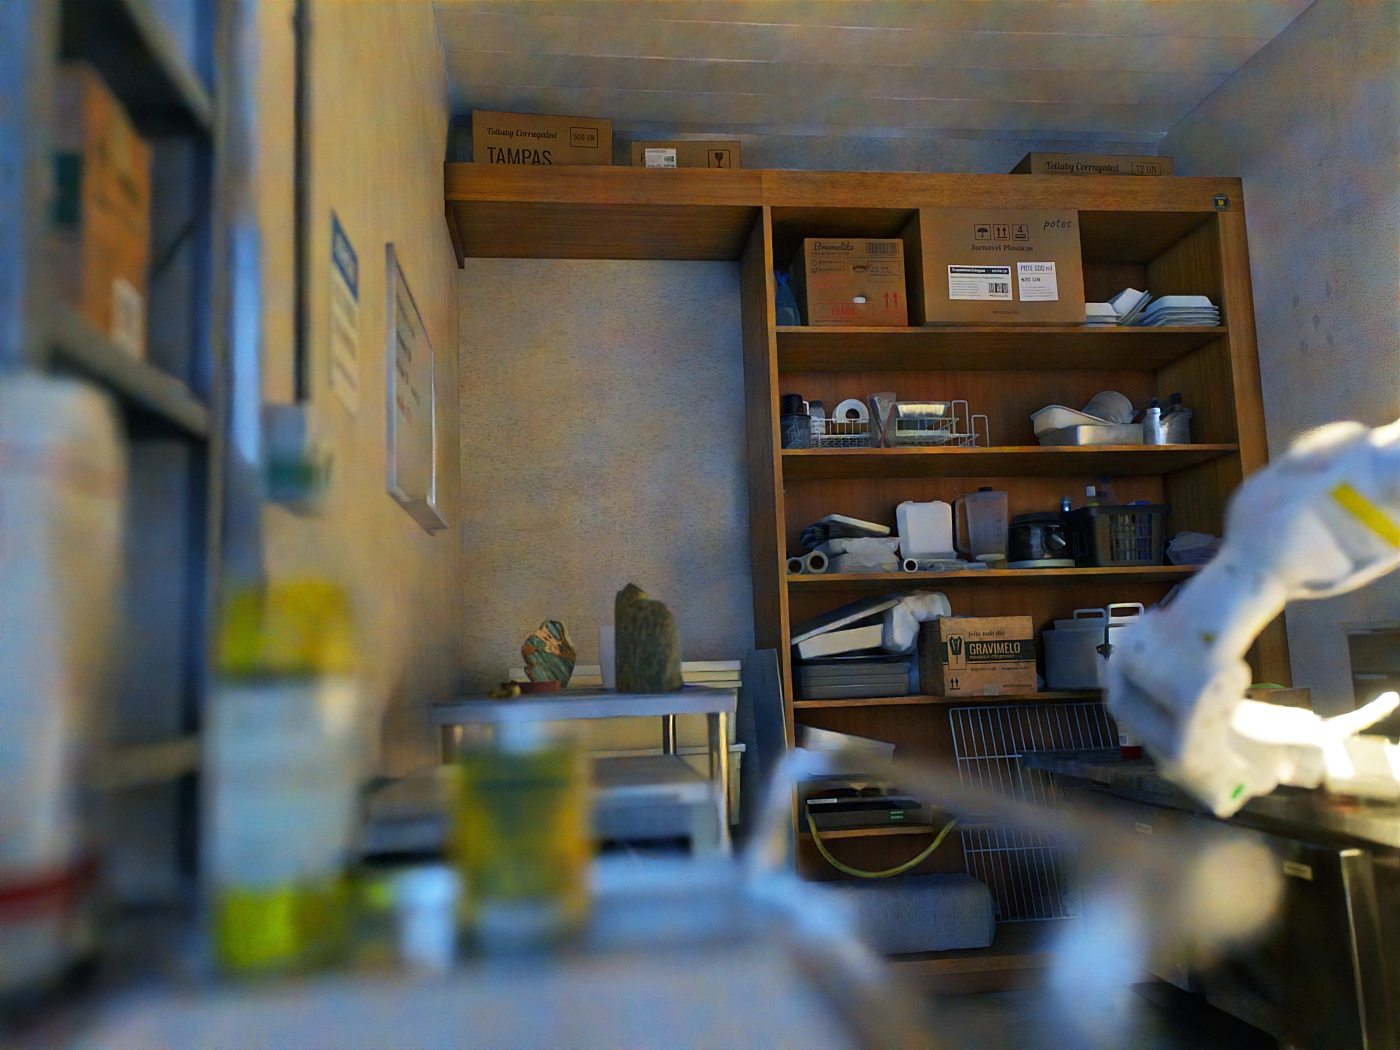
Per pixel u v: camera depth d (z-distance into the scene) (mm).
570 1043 405
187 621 1156
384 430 2094
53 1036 408
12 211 759
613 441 3773
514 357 3768
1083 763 2870
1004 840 3746
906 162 4041
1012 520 3898
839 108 3820
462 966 536
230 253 1229
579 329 3809
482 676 3618
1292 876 1985
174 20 1257
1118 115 3954
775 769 684
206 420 1148
